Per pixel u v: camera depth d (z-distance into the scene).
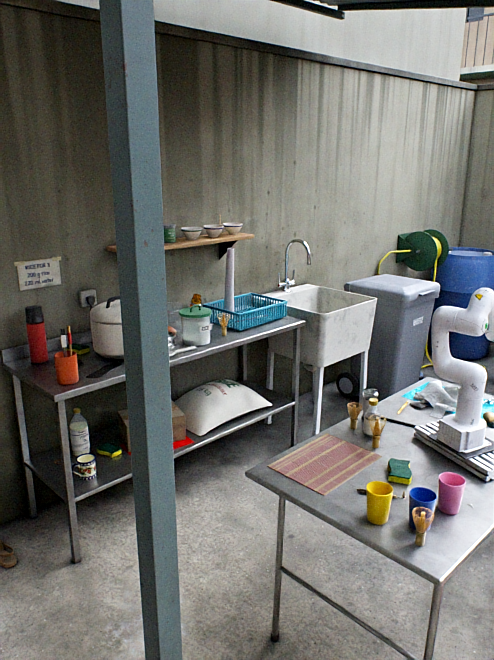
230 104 3.139
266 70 3.271
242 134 3.247
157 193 0.763
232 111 3.160
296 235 3.770
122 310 0.814
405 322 3.732
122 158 0.733
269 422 3.747
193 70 2.920
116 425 3.030
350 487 1.744
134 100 0.709
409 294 3.639
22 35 2.306
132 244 0.759
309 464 1.870
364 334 3.542
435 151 4.799
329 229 4.006
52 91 2.439
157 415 0.848
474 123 5.136
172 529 0.923
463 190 5.311
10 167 2.384
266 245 3.587
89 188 2.656
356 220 4.212
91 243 2.725
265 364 3.832
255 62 3.200
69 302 2.710
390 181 4.418
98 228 2.734
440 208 5.074
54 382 2.315
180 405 3.085
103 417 2.992
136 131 0.720
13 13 2.264
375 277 4.057
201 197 3.136
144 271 0.775
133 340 0.809
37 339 2.462
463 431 1.838
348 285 3.973
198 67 2.938
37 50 2.359
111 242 2.800
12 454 2.672
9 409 2.614
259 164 3.392
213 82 3.026
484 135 5.094
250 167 3.346
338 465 1.866
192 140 3.011
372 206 4.319
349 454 1.931
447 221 5.220
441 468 1.852
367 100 3.994
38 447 2.761
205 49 2.945
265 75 3.274
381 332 3.839
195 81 2.944
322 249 3.999
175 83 2.862
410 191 4.656
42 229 2.540
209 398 3.046
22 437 2.636
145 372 0.814
